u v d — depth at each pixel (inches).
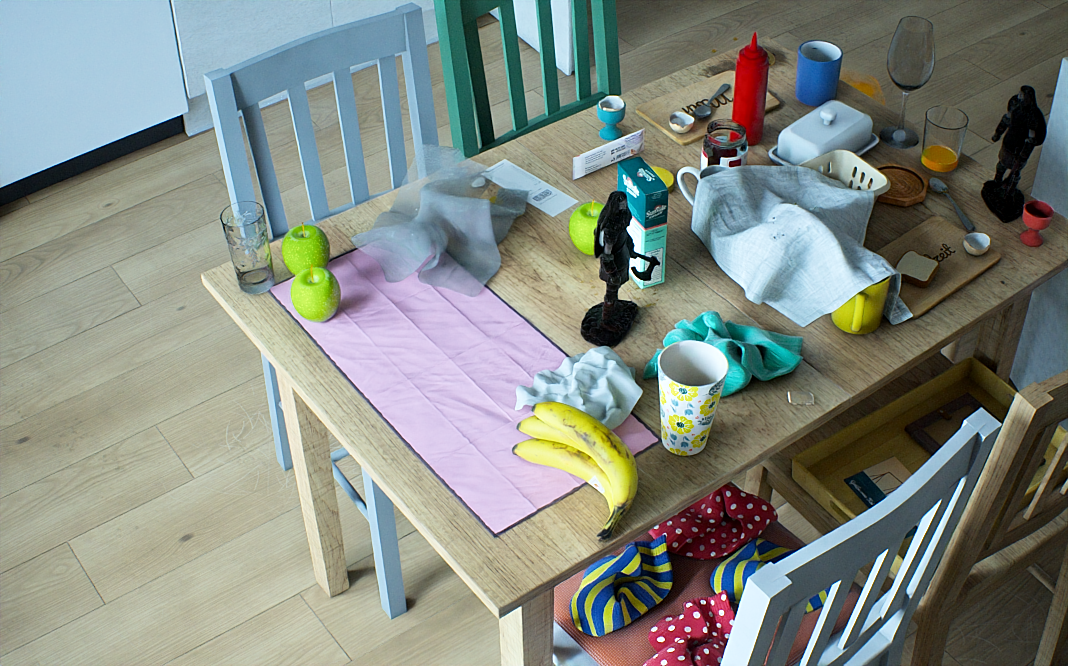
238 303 83.37
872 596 69.01
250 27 145.17
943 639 81.43
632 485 68.01
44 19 130.29
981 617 100.41
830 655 71.67
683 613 77.00
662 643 76.02
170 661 99.06
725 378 70.54
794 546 81.53
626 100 99.39
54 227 138.96
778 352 77.81
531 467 72.92
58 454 114.90
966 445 64.68
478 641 100.33
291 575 105.12
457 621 101.72
